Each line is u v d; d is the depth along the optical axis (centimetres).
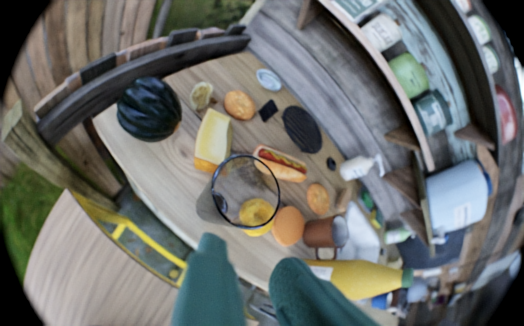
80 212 16.4
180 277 77.1
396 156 55.0
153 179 25.6
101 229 18.8
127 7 42.2
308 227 39.7
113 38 53.7
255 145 41.8
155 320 17.2
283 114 50.5
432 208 37.4
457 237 51.7
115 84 22.3
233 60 48.9
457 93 26.7
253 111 42.9
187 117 33.4
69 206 15.0
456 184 31.2
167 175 27.4
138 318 15.4
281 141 47.9
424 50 26.9
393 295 57.6
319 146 56.3
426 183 43.8
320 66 49.8
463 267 56.5
